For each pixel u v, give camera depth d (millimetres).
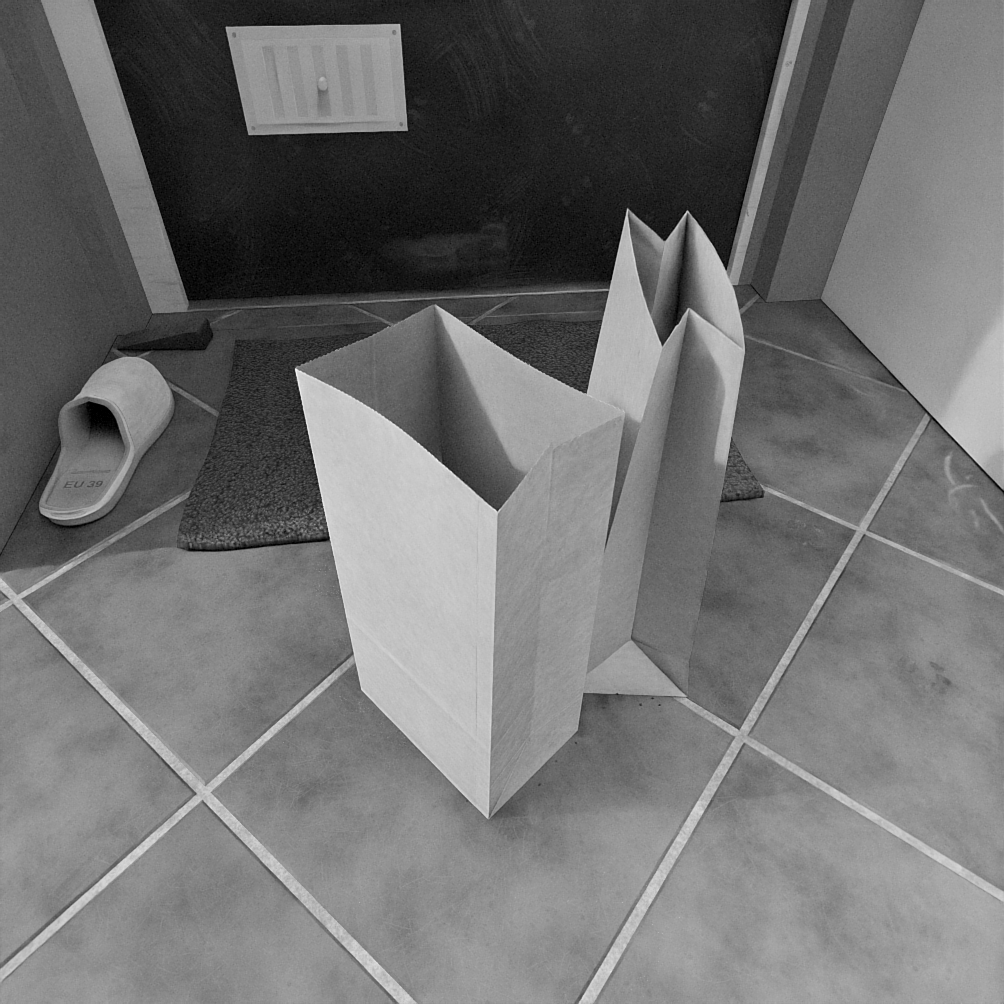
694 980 448
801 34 913
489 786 482
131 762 551
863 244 997
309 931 467
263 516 735
